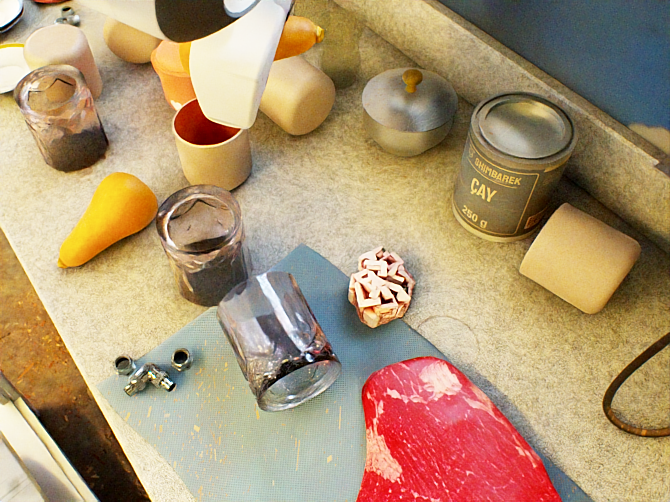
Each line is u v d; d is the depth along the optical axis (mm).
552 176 595
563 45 655
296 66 730
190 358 599
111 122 808
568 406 563
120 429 574
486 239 672
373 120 708
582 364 585
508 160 577
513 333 608
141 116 812
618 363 584
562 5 632
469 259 659
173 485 542
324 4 930
